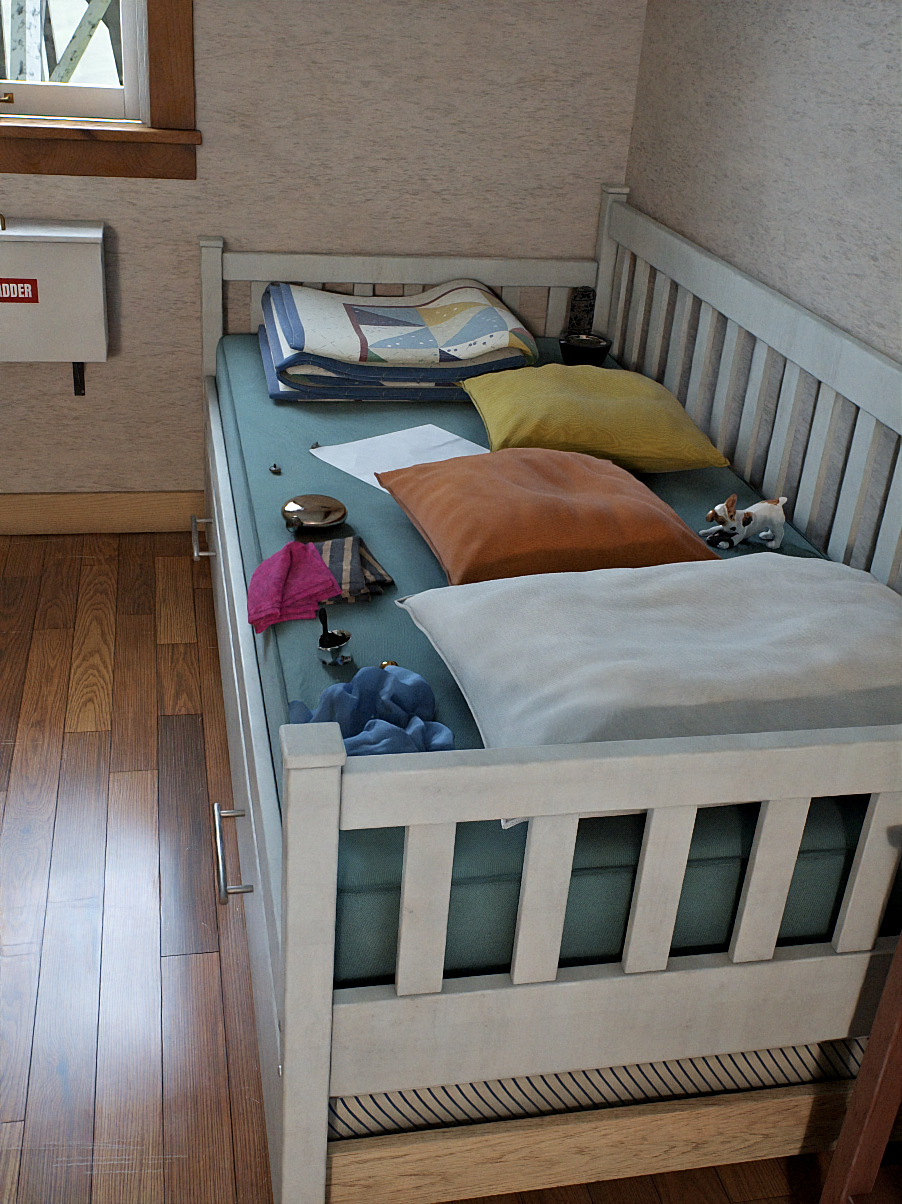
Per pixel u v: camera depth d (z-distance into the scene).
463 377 2.454
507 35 2.749
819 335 1.991
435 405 2.457
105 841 2.049
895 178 1.868
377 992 1.220
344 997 1.211
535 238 2.966
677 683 1.291
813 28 2.085
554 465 1.897
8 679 2.461
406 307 2.718
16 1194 1.475
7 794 2.141
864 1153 1.311
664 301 2.629
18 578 2.836
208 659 2.579
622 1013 1.282
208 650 2.611
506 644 1.389
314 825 1.085
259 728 1.618
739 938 1.273
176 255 2.823
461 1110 1.413
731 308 2.294
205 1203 1.481
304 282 2.838
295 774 1.057
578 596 1.455
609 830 1.302
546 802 1.134
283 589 1.683
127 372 2.921
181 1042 1.692
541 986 1.243
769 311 2.152
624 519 1.745
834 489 2.068
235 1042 1.698
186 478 3.067
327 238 2.871
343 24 2.674
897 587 1.899
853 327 1.995
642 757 1.133
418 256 2.869
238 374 2.553
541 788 1.126
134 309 2.859
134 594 2.806
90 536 3.054
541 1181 1.452
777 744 1.165
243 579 1.986
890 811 1.234
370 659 1.577
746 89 2.327
